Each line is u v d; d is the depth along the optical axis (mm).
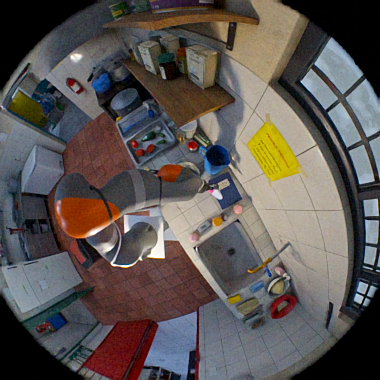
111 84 1072
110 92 1127
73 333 1016
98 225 283
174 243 1726
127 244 583
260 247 824
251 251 969
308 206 346
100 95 1140
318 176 253
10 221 839
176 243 1725
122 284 1701
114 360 490
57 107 2009
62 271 1382
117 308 1650
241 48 193
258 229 839
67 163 2000
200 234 863
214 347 694
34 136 1126
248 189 808
